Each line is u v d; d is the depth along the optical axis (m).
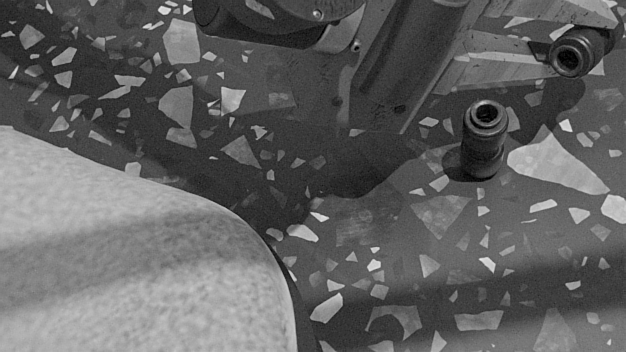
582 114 0.631
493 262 0.591
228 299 0.412
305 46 0.497
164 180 0.636
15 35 0.700
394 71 0.507
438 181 0.619
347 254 0.602
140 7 0.701
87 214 0.459
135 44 0.687
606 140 0.621
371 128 0.559
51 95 0.674
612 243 0.590
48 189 0.469
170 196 0.467
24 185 0.469
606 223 0.596
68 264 0.445
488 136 0.569
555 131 0.627
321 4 0.415
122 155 0.648
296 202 0.621
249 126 0.649
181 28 0.690
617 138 0.621
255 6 0.424
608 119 0.628
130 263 0.435
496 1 0.517
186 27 0.690
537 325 0.571
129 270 0.432
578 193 0.606
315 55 0.533
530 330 0.570
